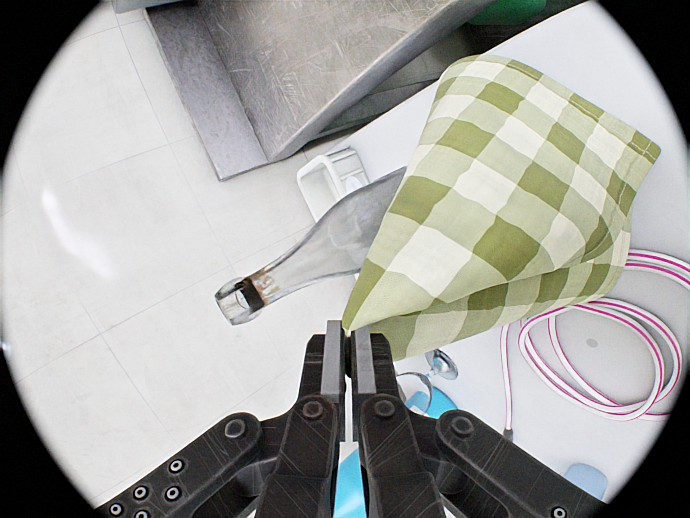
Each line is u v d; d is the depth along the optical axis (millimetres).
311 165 387
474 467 62
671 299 186
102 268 385
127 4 334
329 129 505
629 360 231
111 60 383
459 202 133
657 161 162
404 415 76
